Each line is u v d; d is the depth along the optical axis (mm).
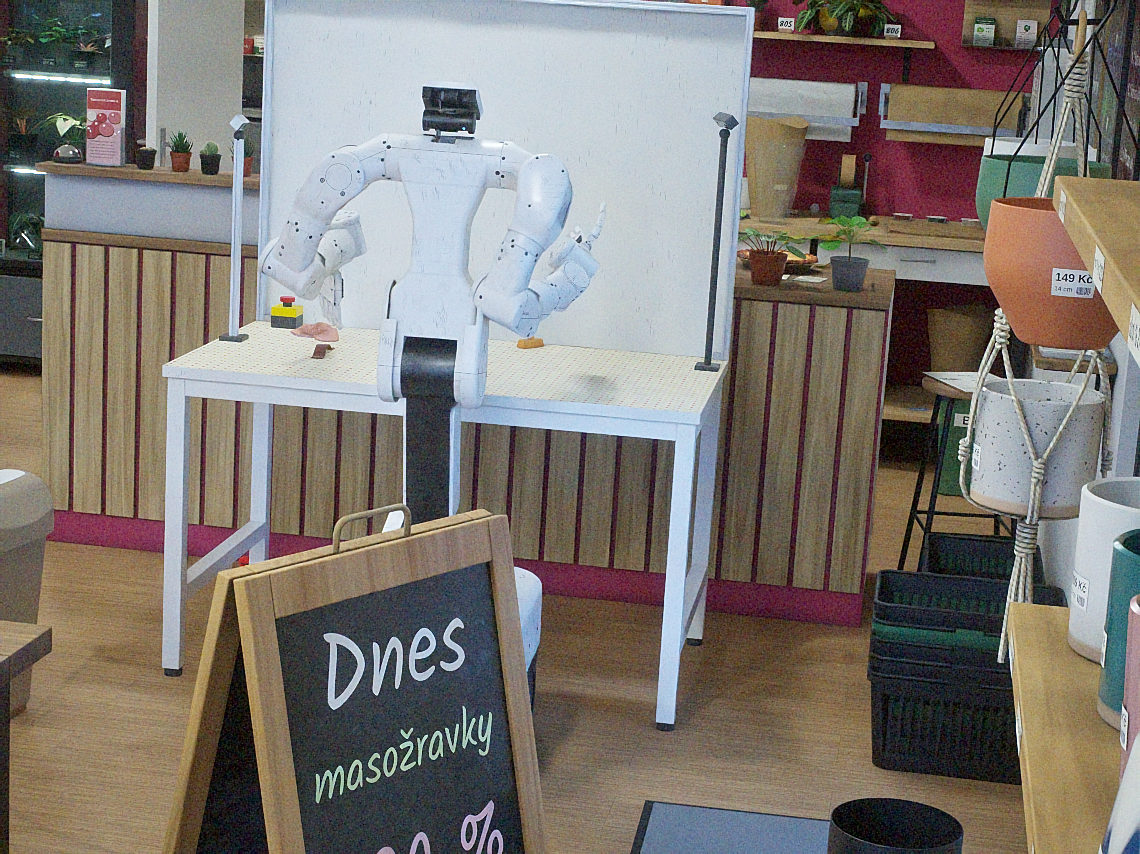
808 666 5440
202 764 2764
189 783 2759
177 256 5924
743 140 5307
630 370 5205
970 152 8125
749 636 5665
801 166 8247
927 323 8281
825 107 8038
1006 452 1893
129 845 4085
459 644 2958
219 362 4981
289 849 2674
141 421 6040
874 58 8119
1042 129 6240
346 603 2788
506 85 5399
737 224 5351
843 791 4592
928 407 7879
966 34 8033
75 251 5987
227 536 6076
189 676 5075
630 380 5072
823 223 7798
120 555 6070
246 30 12218
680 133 5353
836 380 5669
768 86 8068
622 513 5844
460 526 2962
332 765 2752
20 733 4637
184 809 2773
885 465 7878
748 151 7868
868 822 3269
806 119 8020
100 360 6025
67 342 6032
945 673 4637
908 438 8376
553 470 5855
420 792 2880
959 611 4605
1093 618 1437
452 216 4476
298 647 2716
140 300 5982
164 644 5052
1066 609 1568
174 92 7886
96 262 5970
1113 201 1324
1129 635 1170
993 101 7911
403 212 5505
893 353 8327
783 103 8062
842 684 5313
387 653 2844
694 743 4830
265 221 5545
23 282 8434
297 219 4553
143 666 5127
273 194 5552
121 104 5877
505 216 5465
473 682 2977
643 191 5397
